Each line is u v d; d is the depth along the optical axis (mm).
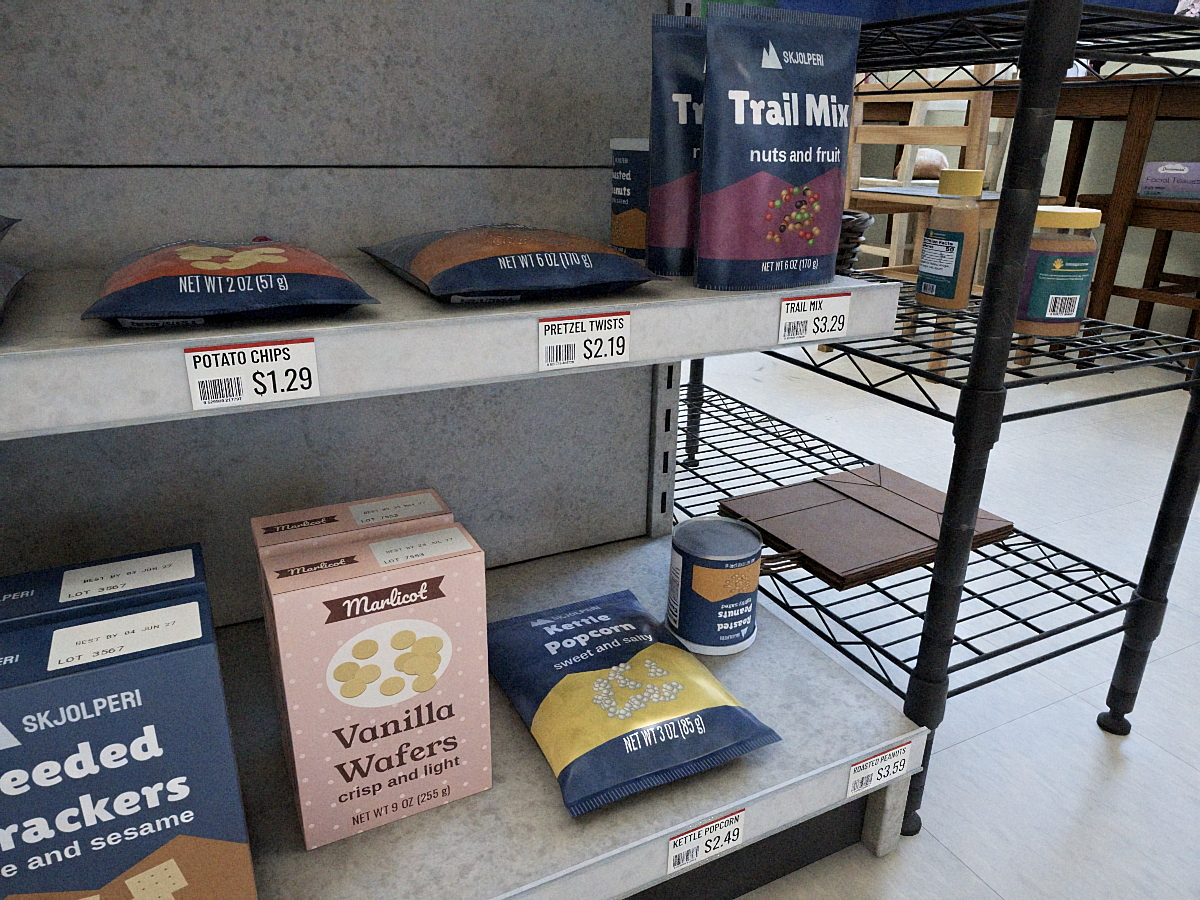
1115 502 1447
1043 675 974
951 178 840
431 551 531
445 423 821
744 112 562
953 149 3248
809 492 1016
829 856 722
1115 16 556
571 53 760
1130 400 2025
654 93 619
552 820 572
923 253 889
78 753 394
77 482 689
